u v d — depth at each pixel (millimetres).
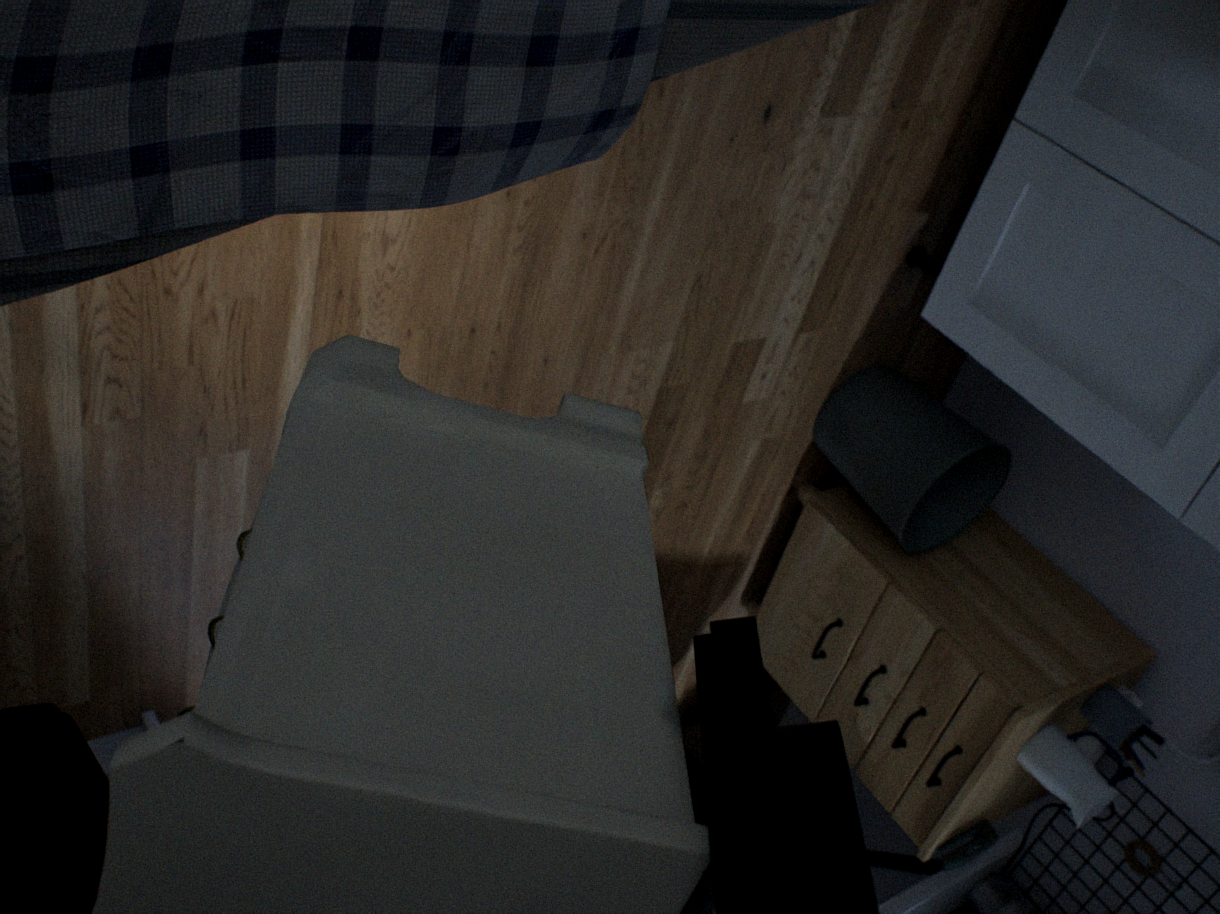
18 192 329
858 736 2421
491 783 116
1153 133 1714
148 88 331
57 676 1699
